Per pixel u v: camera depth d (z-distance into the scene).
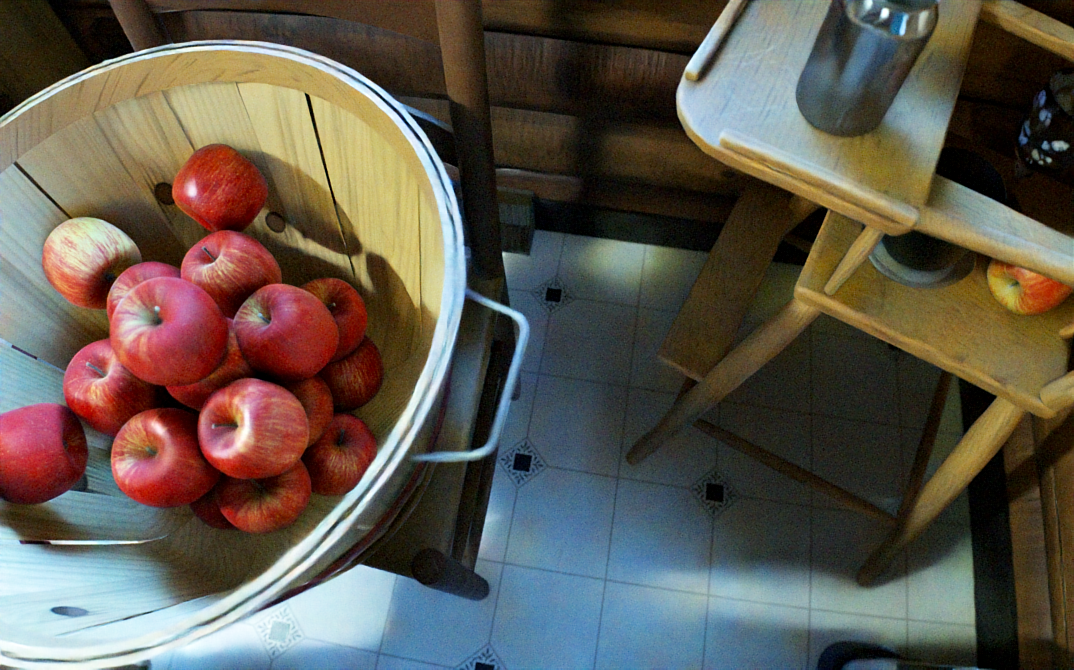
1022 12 0.553
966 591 1.010
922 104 0.472
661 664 0.965
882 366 1.188
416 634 0.978
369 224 0.602
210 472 0.467
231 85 0.517
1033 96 0.822
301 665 0.952
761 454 0.899
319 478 0.567
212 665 0.946
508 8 0.849
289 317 0.484
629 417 1.138
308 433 0.498
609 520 1.060
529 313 1.225
